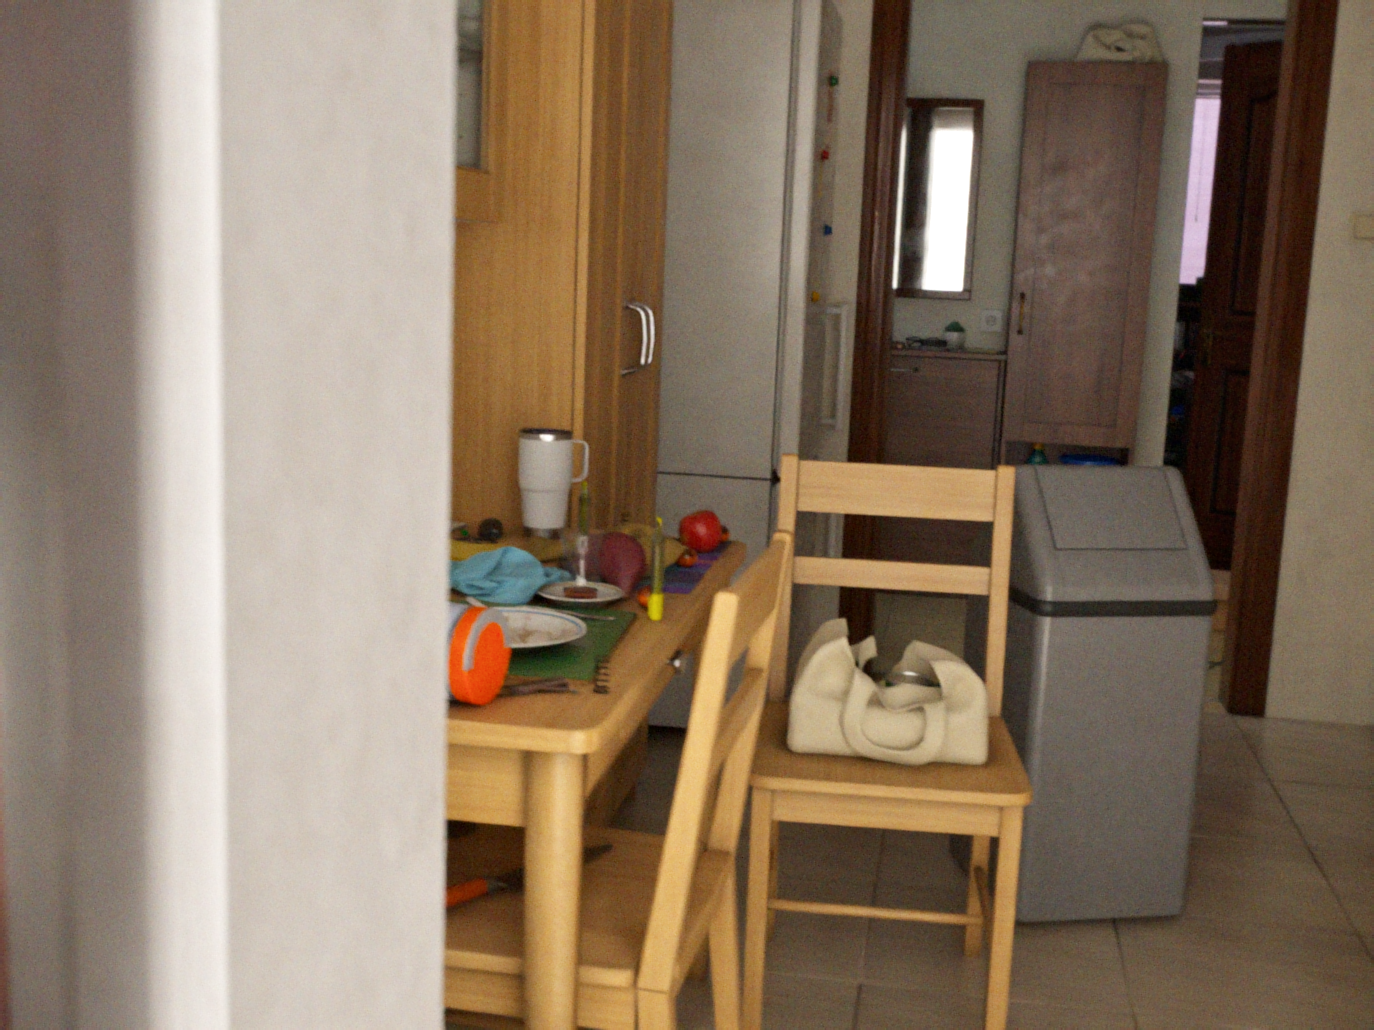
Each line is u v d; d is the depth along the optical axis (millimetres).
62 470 657
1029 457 5795
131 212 633
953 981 2726
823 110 3865
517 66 2653
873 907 2580
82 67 627
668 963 1681
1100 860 2953
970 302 5865
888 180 4363
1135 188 5385
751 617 1769
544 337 2719
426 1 863
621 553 2148
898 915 2570
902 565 2725
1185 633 2906
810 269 3815
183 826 683
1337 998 2720
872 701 2453
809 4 3654
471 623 1597
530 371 2733
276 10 683
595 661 1799
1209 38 6301
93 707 672
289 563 735
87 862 684
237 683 690
